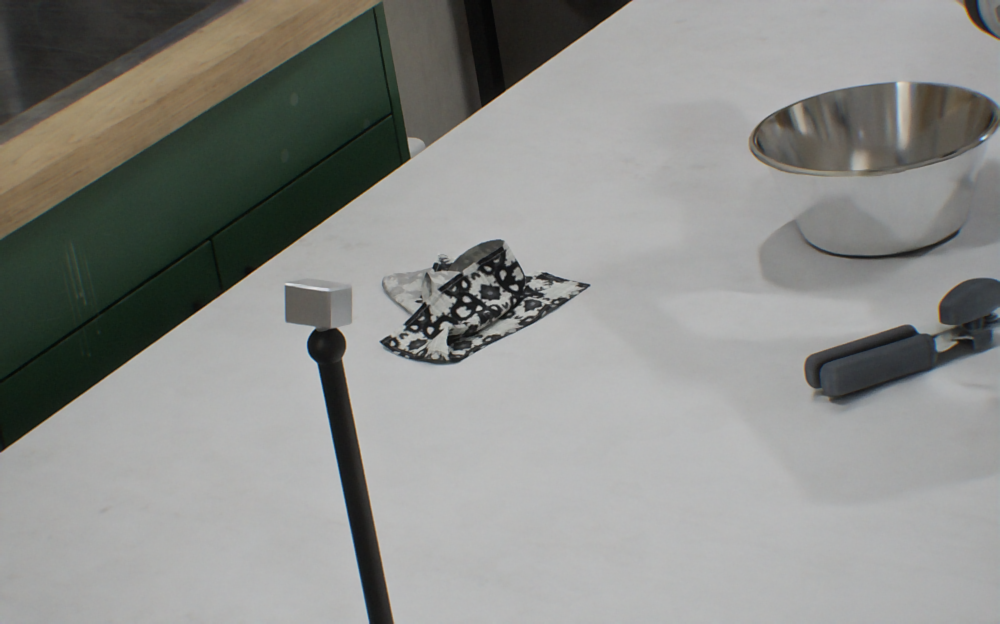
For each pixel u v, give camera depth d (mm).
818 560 2055
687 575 2066
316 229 2858
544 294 2600
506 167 2937
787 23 3232
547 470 2263
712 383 2365
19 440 2488
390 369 2501
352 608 2102
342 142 3033
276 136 2926
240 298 2716
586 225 2748
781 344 2416
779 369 2370
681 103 3035
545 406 2377
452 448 2330
